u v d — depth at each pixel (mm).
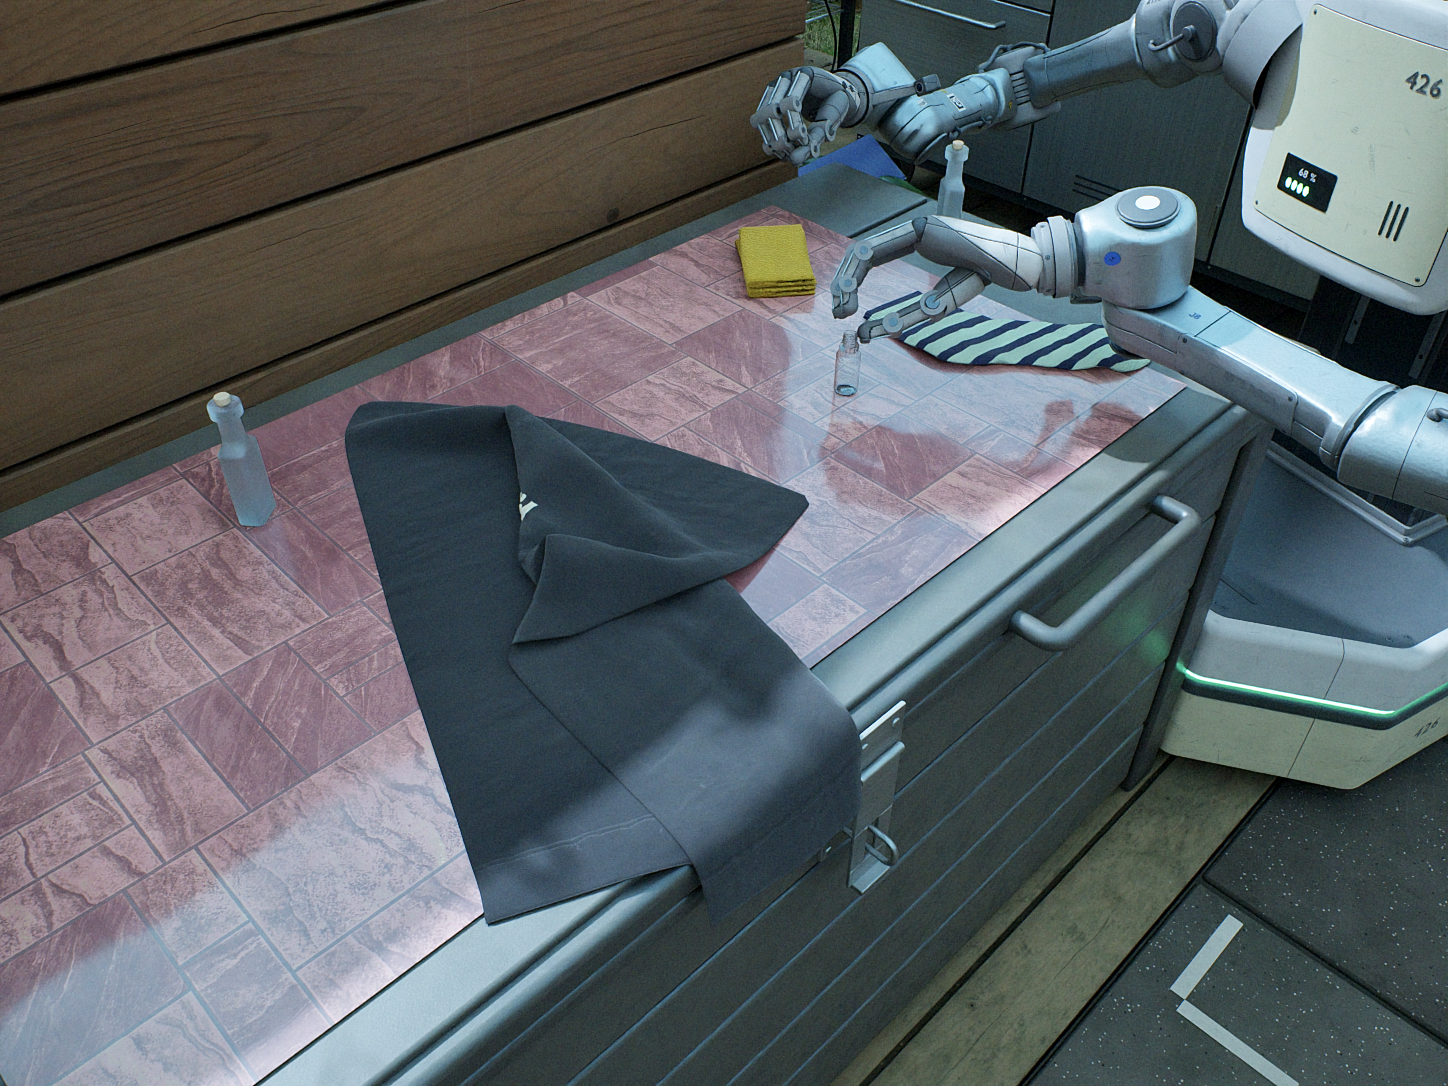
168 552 902
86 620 846
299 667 813
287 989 636
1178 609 1300
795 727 766
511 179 1249
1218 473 1166
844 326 1162
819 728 766
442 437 997
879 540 919
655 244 1293
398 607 855
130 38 932
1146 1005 1309
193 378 1101
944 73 2514
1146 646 1278
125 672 808
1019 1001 1311
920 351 1128
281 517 934
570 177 1304
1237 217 2203
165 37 949
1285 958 1353
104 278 1003
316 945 655
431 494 954
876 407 1056
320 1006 629
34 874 688
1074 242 974
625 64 1284
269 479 971
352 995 633
